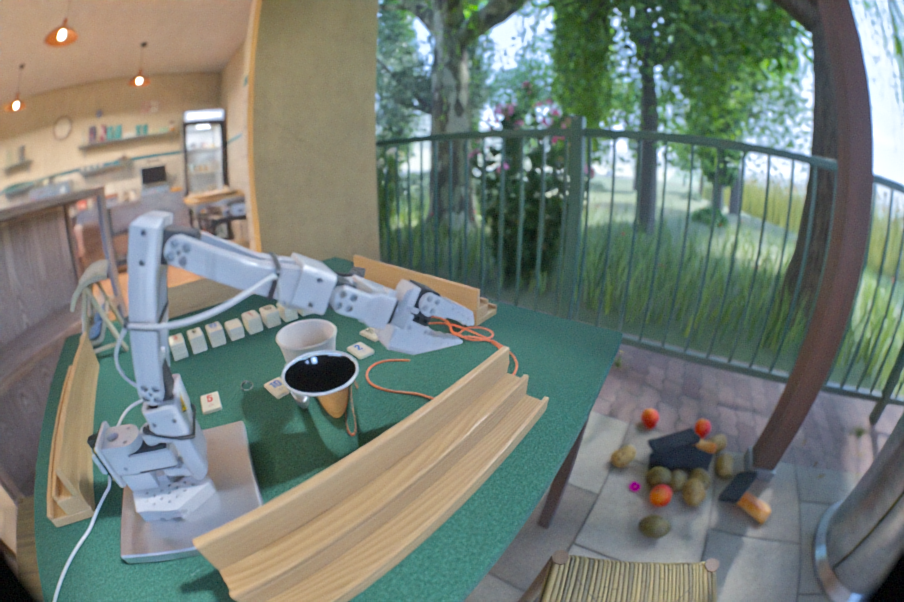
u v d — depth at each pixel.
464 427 0.311
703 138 1.038
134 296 0.153
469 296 0.597
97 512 0.118
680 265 1.229
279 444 0.304
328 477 0.202
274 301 0.698
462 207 4.697
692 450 0.776
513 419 0.349
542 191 1.594
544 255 2.521
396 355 0.506
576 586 0.313
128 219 3.069
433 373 0.461
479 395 0.357
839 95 0.371
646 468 0.860
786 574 0.254
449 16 3.962
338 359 0.329
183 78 3.247
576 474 0.895
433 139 1.948
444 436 0.298
